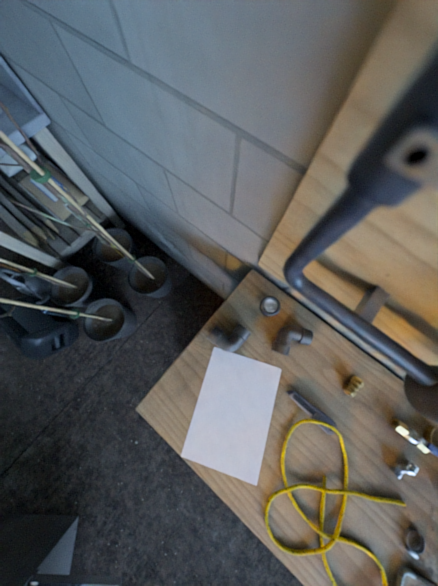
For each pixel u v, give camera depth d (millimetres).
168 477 1163
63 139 976
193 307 1434
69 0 308
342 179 227
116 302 1224
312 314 575
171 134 394
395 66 142
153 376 1311
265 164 301
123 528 1102
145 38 272
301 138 238
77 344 1370
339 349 549
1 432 1231
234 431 497
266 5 173
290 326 529
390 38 135
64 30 368
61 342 1305
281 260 454
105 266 1525
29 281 1302
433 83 84
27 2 376
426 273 247
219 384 526
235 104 260
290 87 206
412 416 504
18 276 1361
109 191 1199
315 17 160
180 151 418
